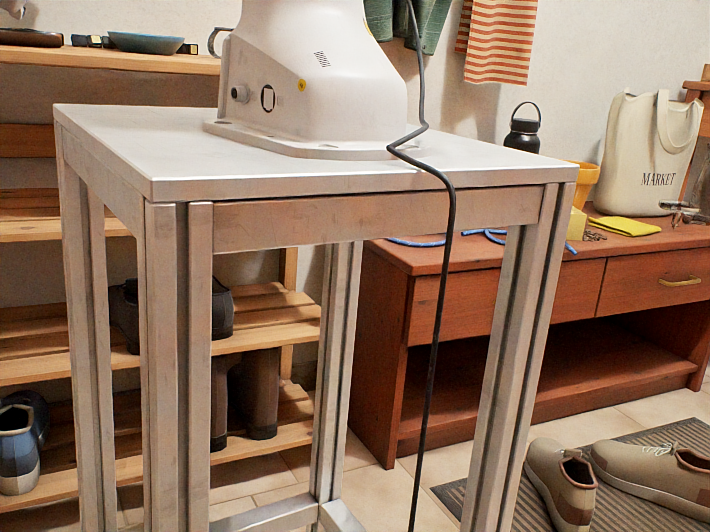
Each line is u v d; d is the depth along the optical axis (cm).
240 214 44.0
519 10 149.0
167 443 46.5
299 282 156.6
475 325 133.5
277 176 44.3
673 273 158.2
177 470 47.8
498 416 67.1
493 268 131.0
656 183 170.4
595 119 183.5
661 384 180.2
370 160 52.7
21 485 109.8
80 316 75.6
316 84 52.1
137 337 109.7
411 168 50.8
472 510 72.5
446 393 155.4
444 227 53.9
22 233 95.5
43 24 115.7
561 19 166.9
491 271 130.7
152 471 47.8
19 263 126.6
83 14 118.0
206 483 49.4
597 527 126.3
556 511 124.5
